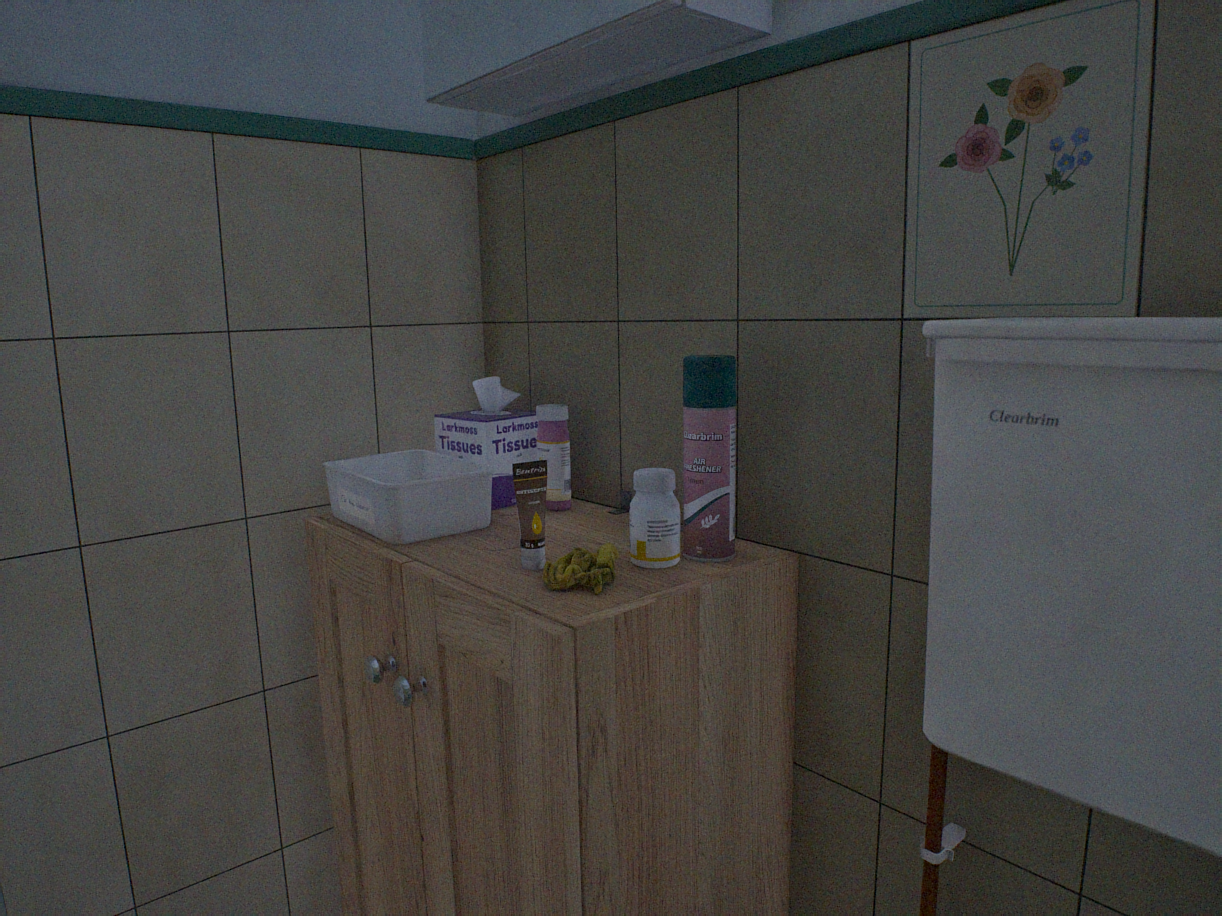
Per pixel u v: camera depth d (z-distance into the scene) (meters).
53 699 0.985
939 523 0.588
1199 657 0.470
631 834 0.778
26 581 0.953
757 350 0.910
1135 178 0.612
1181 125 0.584
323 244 1.138
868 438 0.819
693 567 0.859
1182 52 0.577
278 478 1.136
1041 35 0.648
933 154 0.730
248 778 1.155
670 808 0.810
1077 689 0.526
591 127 1.068
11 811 0.966
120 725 1.038
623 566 0.868
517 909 0.821
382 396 1.222
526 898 0.788
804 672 0.916
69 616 0.987
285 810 1.196
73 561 0.983
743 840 0.897
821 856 0.929
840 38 0.777
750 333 0.914
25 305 0.922
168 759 1.081
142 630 1.043
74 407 0.966
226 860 1.146
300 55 1.094
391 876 1.065
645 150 1.000
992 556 0.558
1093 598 0.511
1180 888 0.646
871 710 0.855
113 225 0.970
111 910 1.052
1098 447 0.497
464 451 1.140
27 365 0.930
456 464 1.100
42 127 0.911
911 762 0.826
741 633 0.850
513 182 1.211
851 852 0.896
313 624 1.193
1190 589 0.469
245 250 1.072
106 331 0.979
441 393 1.286
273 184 1.085
